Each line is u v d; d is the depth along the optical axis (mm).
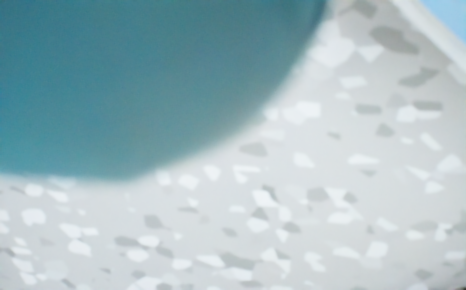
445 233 131
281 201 131
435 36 92
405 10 91
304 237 136
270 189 130
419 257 135
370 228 133
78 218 141
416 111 116
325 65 113
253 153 126
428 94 114
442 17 91
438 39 93
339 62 112
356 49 110
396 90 114
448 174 123
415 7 90
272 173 128
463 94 113
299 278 143
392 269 138
